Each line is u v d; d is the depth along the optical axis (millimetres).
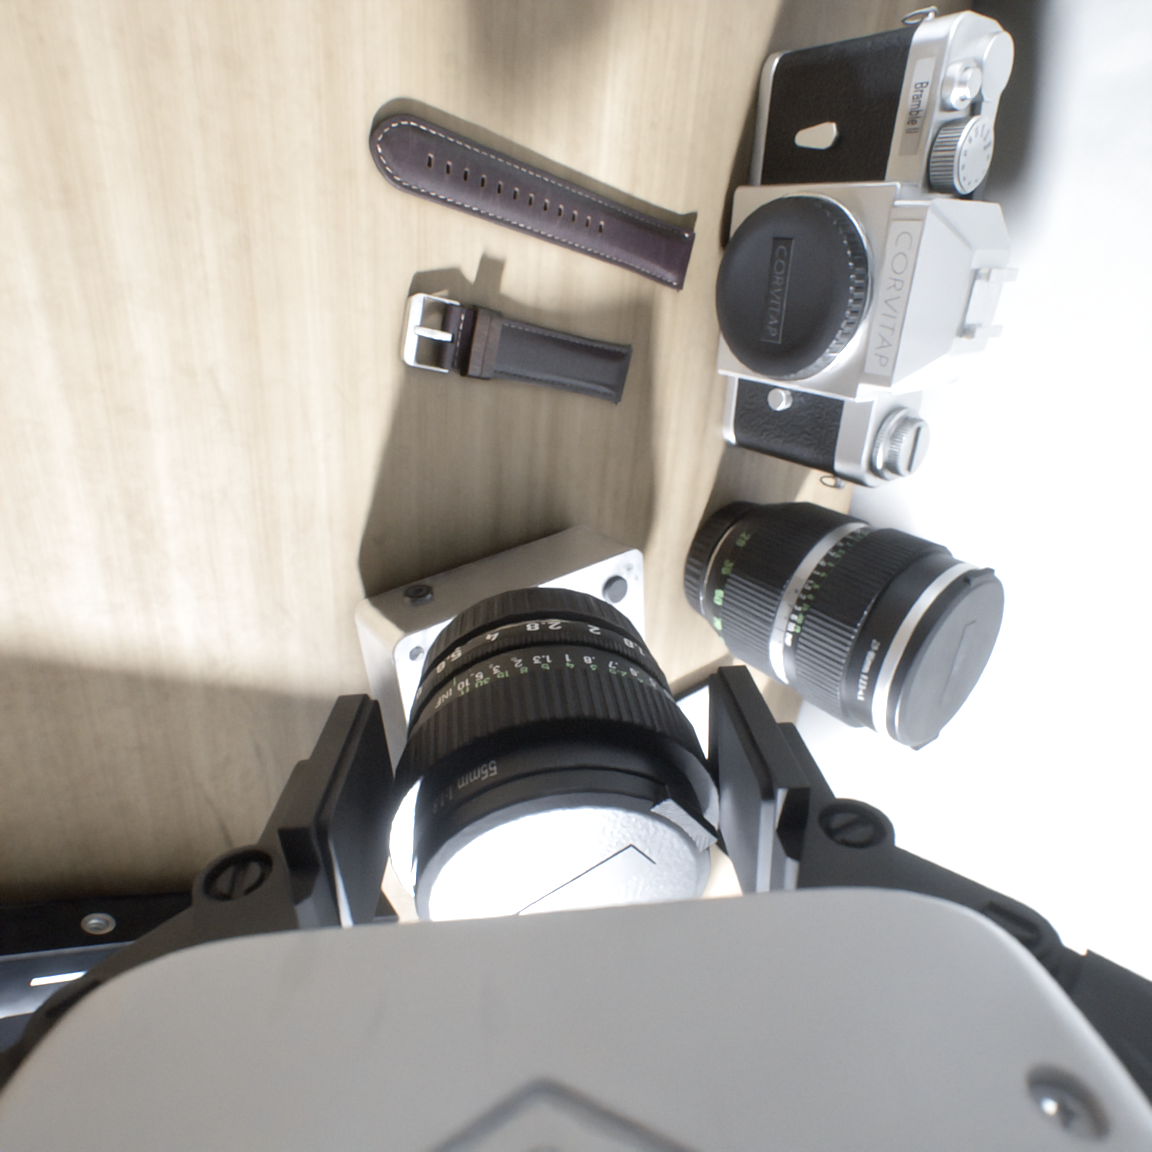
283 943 73
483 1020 63
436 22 180
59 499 169
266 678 218
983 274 212
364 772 129
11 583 169
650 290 252
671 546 310
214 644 204
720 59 235
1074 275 294
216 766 219
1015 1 293
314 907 105
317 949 72
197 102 157
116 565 181
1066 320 299
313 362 193
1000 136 305
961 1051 59
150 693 198
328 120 174
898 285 214
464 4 183
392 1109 57
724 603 292
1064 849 339
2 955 170
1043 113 292
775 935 70
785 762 113
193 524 189
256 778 229
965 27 200
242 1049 63
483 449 235
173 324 170
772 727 122
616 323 249
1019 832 354
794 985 65
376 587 230
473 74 190
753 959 68
